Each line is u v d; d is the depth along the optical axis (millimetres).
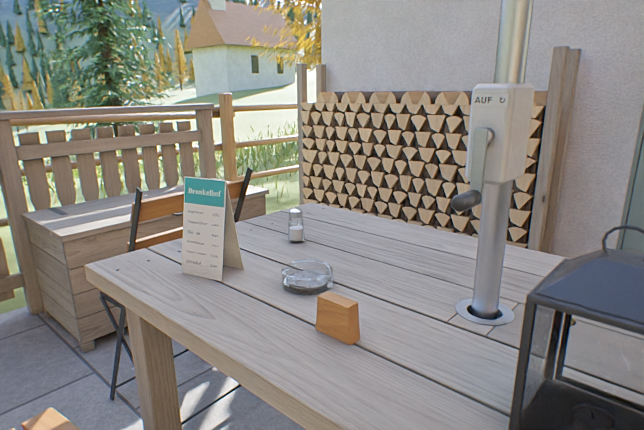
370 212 3109
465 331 695
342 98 3031
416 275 902
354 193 3185
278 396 575
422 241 1102
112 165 2542
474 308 745
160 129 2714
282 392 567
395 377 587
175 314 759
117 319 2060
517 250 1034
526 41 614
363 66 3271
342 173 3181
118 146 2507
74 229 1877
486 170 635
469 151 647
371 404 537
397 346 657
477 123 628
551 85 2184
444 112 2590
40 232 2022
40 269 2165
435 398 546
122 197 2431
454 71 2819
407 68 3035
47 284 2138
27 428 910
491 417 514
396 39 3042
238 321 733
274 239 1129
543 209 2339
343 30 3319
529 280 873
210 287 861
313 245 1082
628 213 2358
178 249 1069
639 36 2163
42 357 1953
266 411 1607
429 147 2705
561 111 2370
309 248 1062
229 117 3705
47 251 2012
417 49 2955
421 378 584
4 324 2237
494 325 709
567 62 2157
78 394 1711
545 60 2460
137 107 2504
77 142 2345
